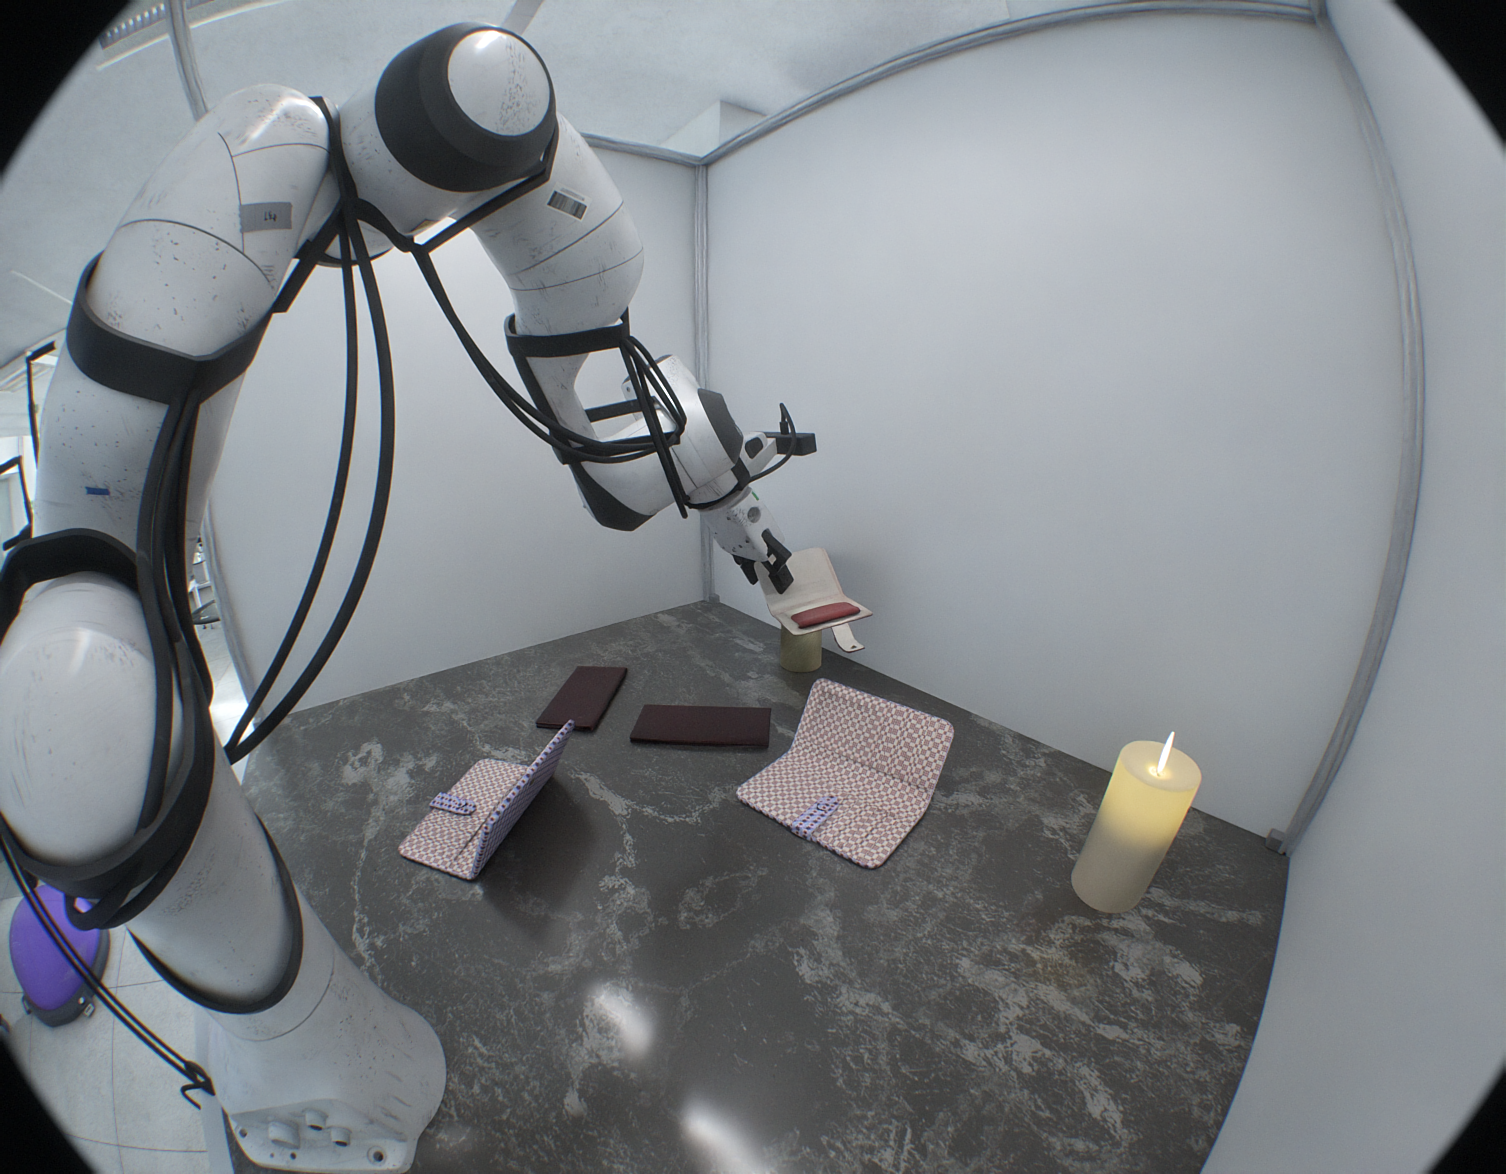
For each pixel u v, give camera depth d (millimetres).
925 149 540
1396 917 109
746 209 830
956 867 464
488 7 664
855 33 974
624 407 515
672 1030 312
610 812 550
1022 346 548
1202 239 336
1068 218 444
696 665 899
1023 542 619
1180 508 453
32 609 51
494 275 728
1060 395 531
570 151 254
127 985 433
